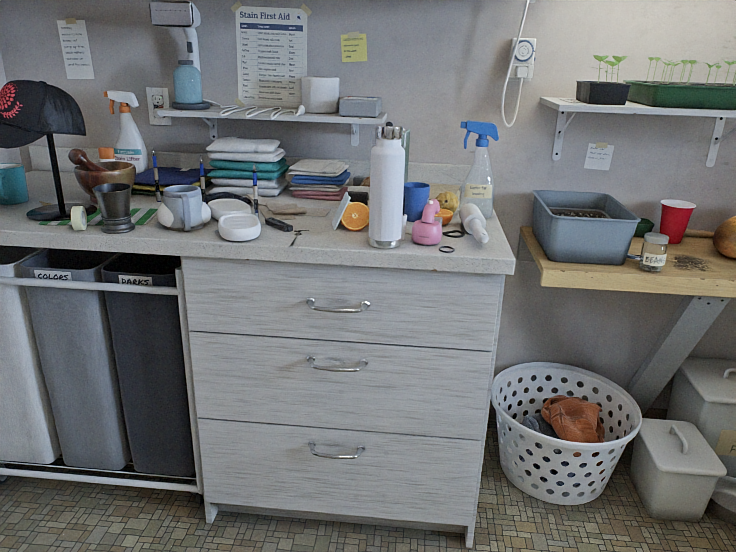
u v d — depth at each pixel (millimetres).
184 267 1323
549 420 1790
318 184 1640
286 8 1682
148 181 1631
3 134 1246
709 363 1905
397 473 1478
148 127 1847
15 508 1656
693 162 1733
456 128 1761
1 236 1308
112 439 1623
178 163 1855
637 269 1497
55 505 1671
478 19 1647
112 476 1789
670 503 1654
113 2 1720
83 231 1311
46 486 1741
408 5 1650
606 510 1713
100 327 1502
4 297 1477
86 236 1289
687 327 1606
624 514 1700
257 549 1545
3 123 1263
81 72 1803
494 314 1294
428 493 1492
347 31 1690
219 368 1413
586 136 1734
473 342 1324
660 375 1804
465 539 1585
